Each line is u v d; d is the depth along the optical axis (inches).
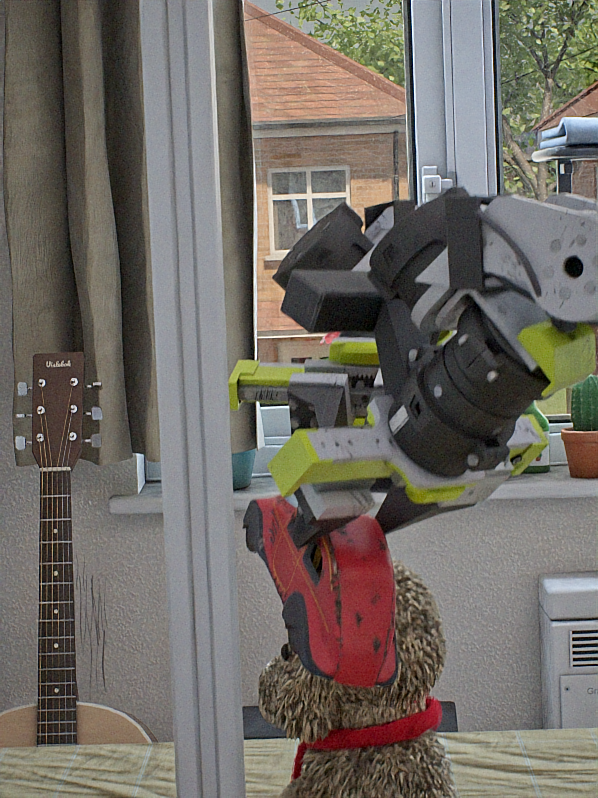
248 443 121.38
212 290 23.07
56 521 113.62
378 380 51.34
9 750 76.51
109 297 117.82
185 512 23.34
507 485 122.84
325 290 43.12
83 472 125.09
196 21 22.78
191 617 23.47
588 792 68.14
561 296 39.96
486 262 40.74
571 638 119.13
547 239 39.98
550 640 119.49
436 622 53.70
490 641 126.09
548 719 122.10
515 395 41.30
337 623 44.06
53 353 116.91
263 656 126.20
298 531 45.49
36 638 126.11
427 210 41.93
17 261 118.35
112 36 121.78
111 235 117.89
